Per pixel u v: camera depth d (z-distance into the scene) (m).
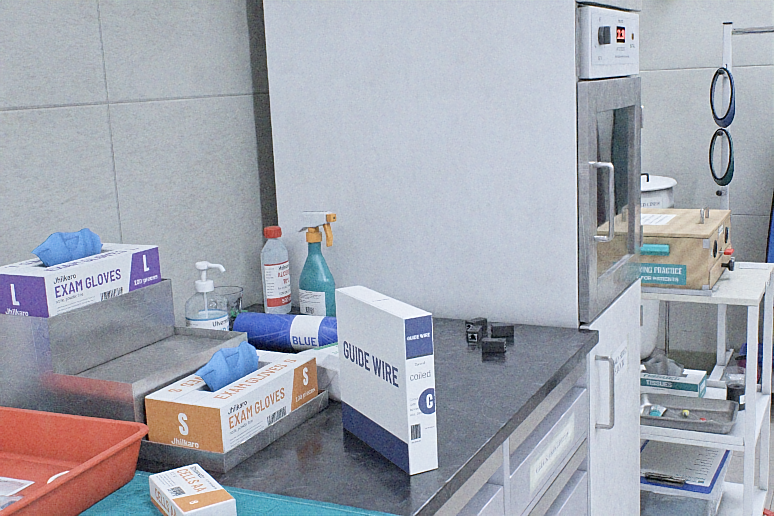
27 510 1.009
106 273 1.405
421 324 1.148
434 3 1.811
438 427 1.328
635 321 2.163
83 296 1.365
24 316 1.314
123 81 1.727
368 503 1.101
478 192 1.843
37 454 1.263
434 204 1.890
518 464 1.468
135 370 1.353
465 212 1.863
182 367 1.339
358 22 1.890
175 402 1.238
